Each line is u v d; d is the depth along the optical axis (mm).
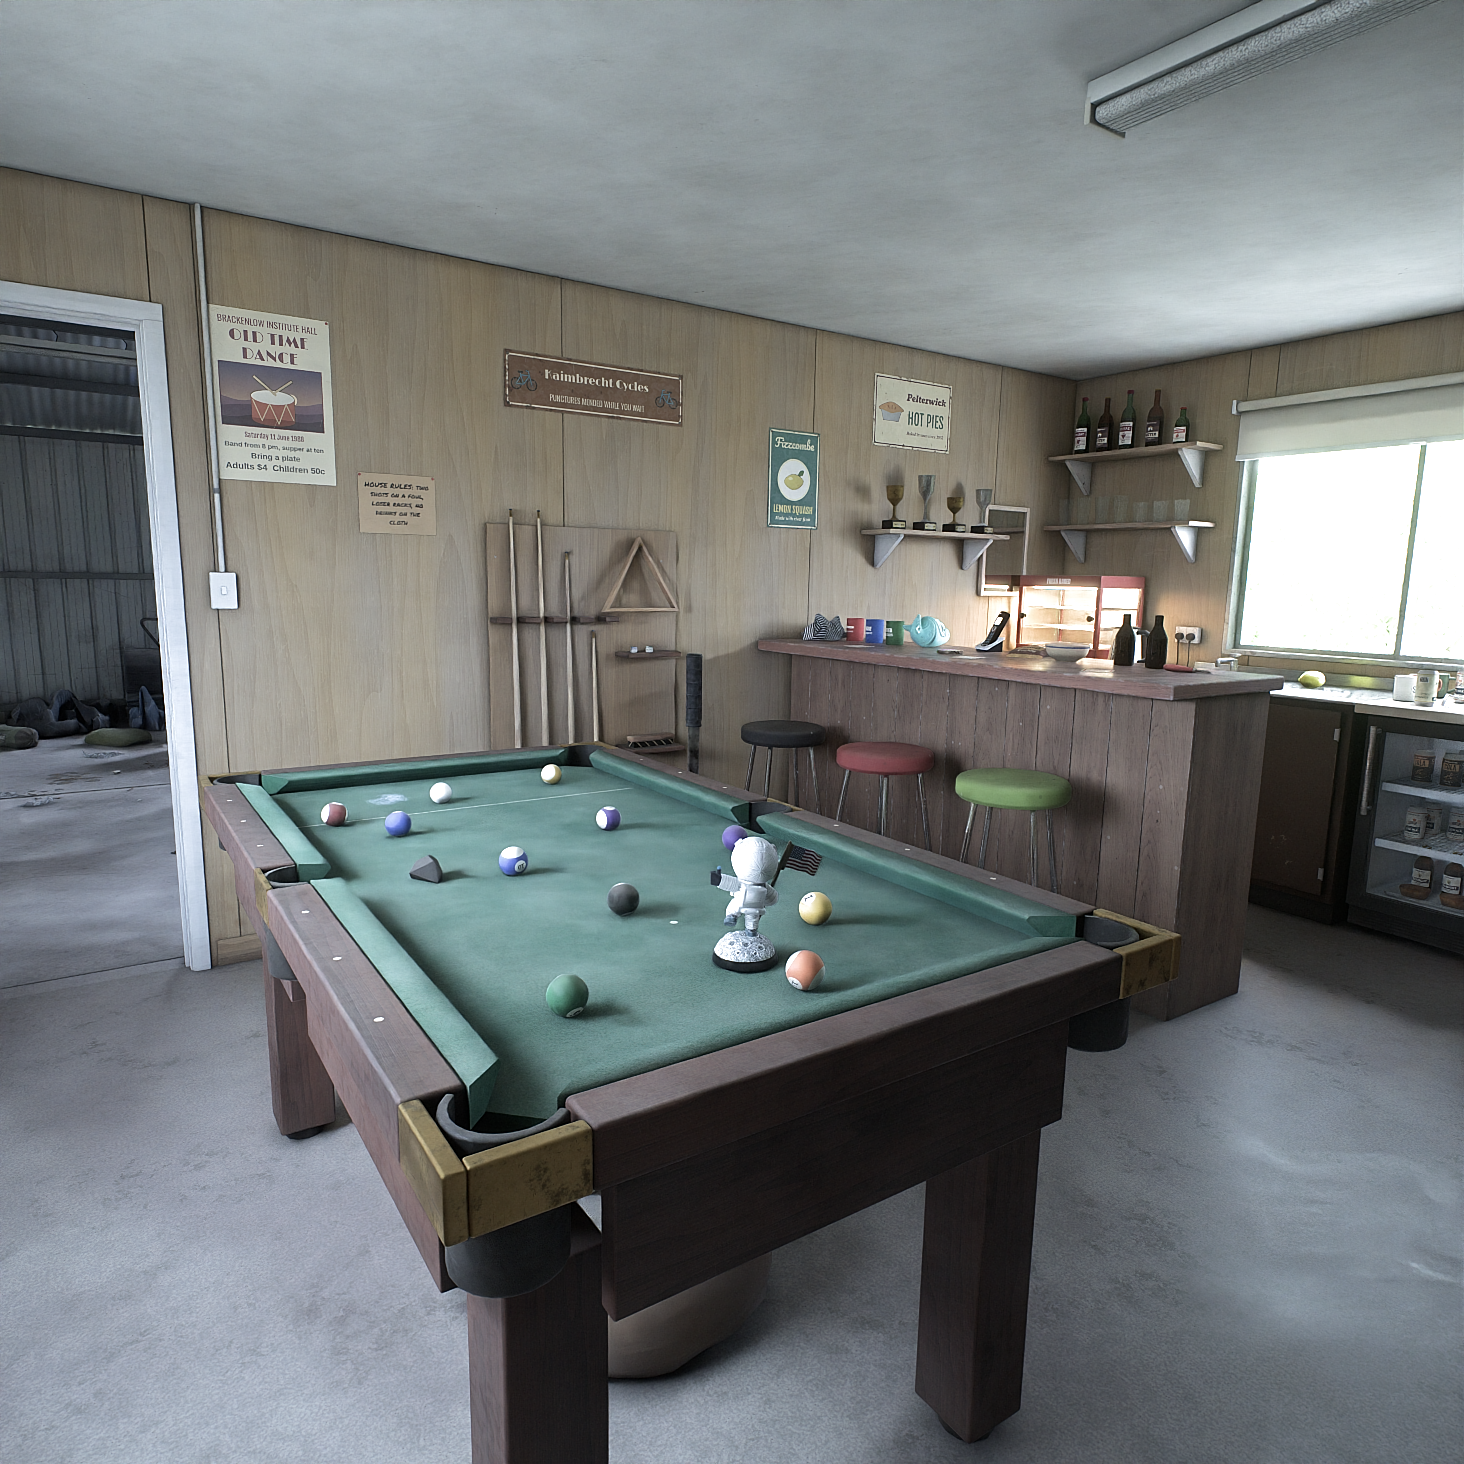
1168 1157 2287
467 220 3033
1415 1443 1533
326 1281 1839
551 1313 1019
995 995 1145
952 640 5021
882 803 3314
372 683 3435
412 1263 1891
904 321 4125
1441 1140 2378
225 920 3279
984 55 2027
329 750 3386
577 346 3674
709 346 3986
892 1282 1864
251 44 2036
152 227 2891
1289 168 2548
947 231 3053
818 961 1243
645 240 3185
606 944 1399
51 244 2766
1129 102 2062
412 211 2966
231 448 3086
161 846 4675
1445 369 3875
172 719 3106
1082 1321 1774
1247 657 4620
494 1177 807
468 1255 864
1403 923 3666
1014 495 5122
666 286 3688
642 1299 970
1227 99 2192
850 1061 1021
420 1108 881
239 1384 1604
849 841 1809
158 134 2469
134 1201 2061
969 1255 1445
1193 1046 2839
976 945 1421
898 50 2014
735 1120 945
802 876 1735
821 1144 1079
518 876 1705
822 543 4459
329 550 3293
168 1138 2290
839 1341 1717
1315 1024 2997
